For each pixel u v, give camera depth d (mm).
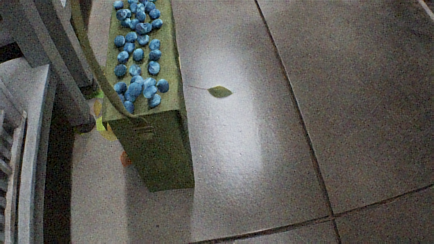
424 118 619
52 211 558
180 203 560
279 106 656
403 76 683
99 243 525
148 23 429
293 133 621
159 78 391
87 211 557
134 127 384
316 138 612
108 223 544
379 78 682
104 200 568
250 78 699
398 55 719
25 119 414
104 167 604
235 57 733
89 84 673
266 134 624
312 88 675
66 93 536
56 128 659
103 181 589
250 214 543
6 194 329
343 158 585
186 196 566
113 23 454
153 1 470
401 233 496
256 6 838
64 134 649
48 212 557
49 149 632
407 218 510
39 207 374
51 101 471
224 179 580
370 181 556
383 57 716
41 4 477
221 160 600
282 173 579
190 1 856
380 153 584
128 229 538
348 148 596
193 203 559
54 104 695
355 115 634
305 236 514
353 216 525
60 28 532
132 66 383
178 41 772
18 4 363
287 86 689
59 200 570
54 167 609
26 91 442
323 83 681
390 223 510
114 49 424
